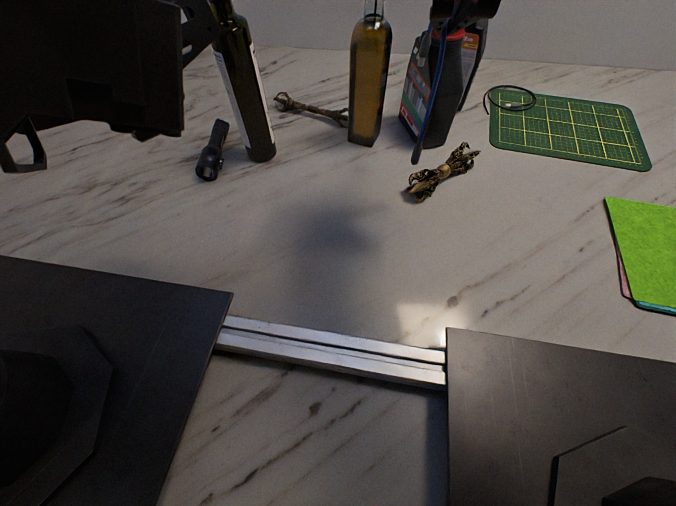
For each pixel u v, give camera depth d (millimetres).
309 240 493
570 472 280
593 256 462
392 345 361
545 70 737
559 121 629
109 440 312
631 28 668
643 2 629
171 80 117
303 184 559
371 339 366
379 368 348
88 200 554
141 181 576
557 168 562
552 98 671
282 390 376
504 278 447
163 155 613
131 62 106
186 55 210
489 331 406
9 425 262
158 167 595
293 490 323
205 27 208
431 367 353
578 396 321
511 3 670
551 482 283
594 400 318
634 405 315
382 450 340
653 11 638
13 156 627
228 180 570
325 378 382
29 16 89
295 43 823
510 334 404
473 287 441
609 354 342
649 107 650
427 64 495
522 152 586
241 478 330
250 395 374
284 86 732
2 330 379
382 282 449
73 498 288
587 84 701
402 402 365
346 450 341
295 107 660
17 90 95
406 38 766
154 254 488
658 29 661
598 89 689
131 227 518
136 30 102
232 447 346
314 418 359
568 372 334
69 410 320
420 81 528
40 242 507
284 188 555
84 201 553
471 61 569
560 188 536
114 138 647
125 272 471
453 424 311
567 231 487
